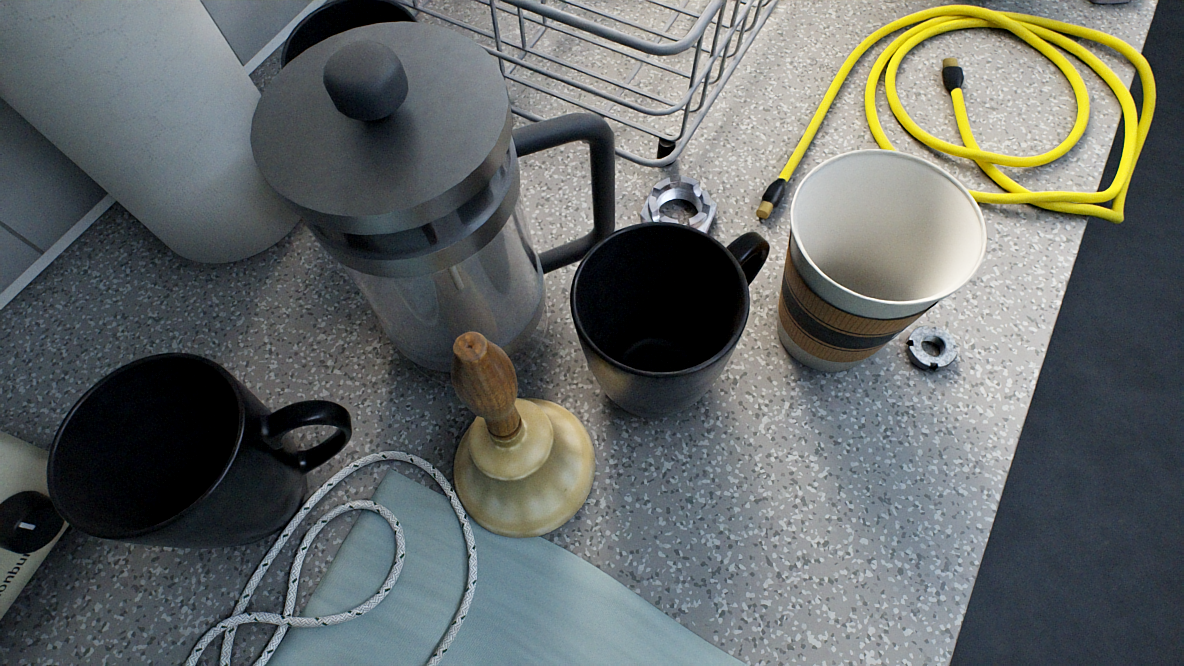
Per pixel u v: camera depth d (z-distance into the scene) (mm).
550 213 469
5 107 409
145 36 330
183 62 353
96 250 472
